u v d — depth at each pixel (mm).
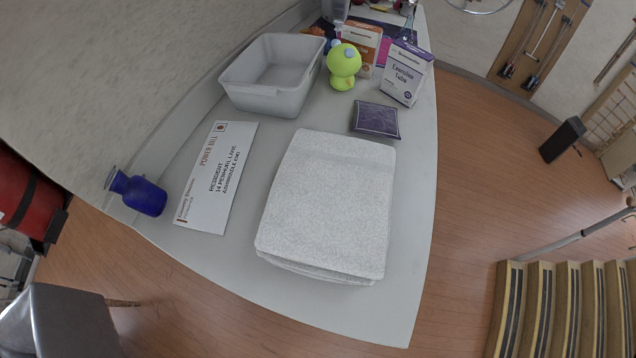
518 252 1053
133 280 961
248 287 278
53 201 173
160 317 873
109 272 958
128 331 784
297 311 263
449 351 798
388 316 257
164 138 354
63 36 116
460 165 1418
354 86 505
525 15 1130
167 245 302
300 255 239
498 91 1966
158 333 820
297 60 538
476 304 921
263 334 889
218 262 295
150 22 242
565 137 1172
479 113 1741
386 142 415
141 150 312
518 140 1586
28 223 124
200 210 333
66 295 418
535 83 1516
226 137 414
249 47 450
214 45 415
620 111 950
